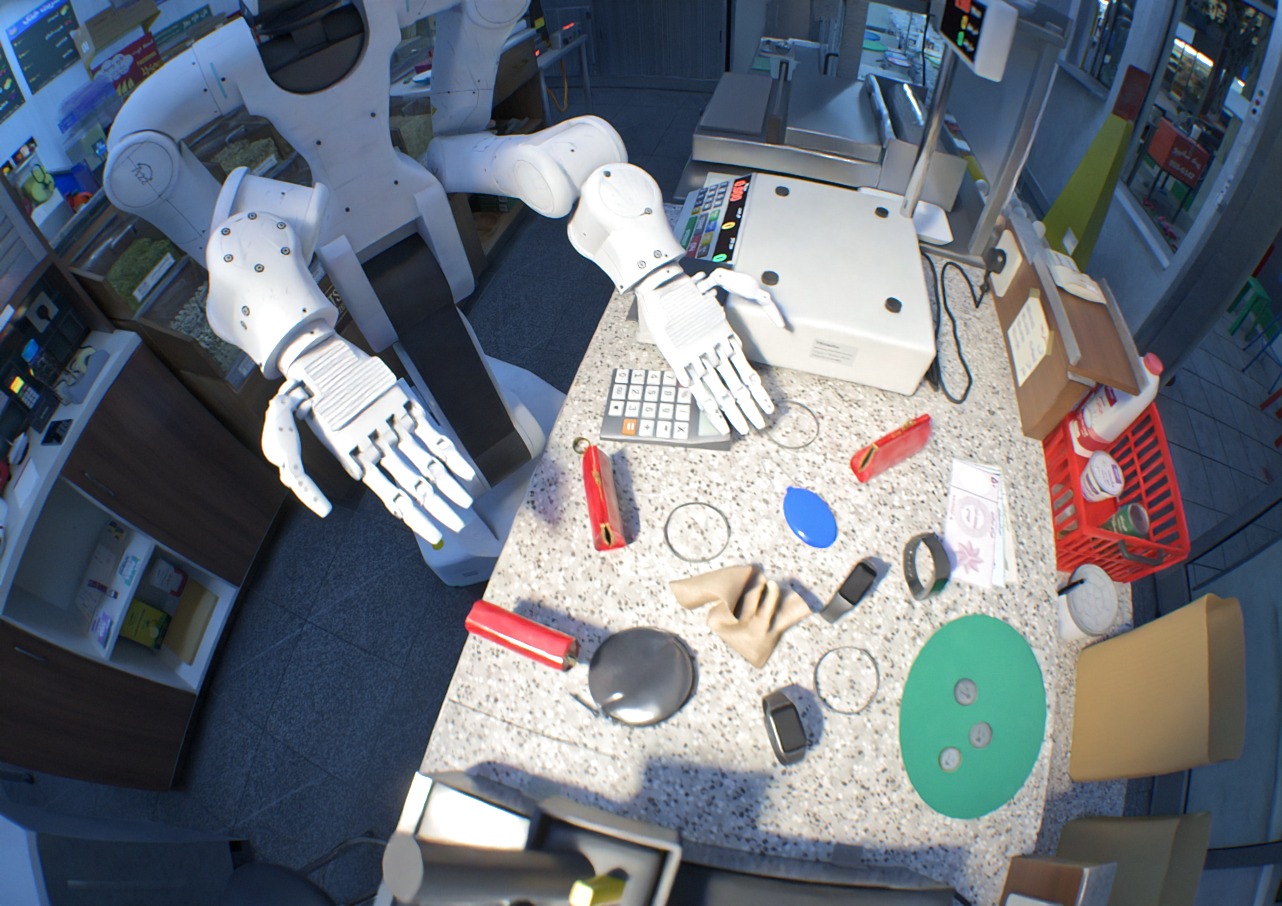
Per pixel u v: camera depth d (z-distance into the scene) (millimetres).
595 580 516
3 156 1100
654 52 3052
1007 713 396
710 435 572
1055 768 493
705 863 298
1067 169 2058
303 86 401
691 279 509
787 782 398
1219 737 274
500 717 447
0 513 588
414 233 718
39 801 842
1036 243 590
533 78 2008
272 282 303
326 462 1400
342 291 630
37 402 716
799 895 267
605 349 678
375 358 372
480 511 1234
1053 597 454
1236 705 265
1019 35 424
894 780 385
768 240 633
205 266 496
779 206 677
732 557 520
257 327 307
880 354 554
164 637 1250
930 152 561
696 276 506
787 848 364
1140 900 215
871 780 388
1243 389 1609
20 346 685
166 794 1033
